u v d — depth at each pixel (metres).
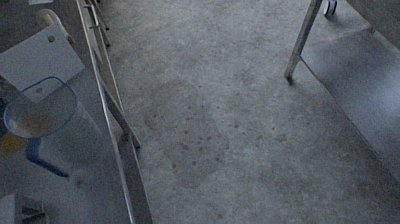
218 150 1.679
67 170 0.727
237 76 1.961
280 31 2.163
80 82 0.873
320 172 1.587
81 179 0.713
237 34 2.168
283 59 2.021
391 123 1.484
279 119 1.771
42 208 0.678
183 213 1.503
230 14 2.286
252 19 2.245
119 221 0.658
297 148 1.666
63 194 0.696
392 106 1.535
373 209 1.481
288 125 1.747
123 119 1.384
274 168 1.609
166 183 1.590
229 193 1.547
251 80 1.938
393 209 1.480
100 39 1.891
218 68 2.005
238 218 1.479
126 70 2.030
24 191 0.705
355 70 1.669
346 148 1.655
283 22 2.211
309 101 1.830
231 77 1.959
